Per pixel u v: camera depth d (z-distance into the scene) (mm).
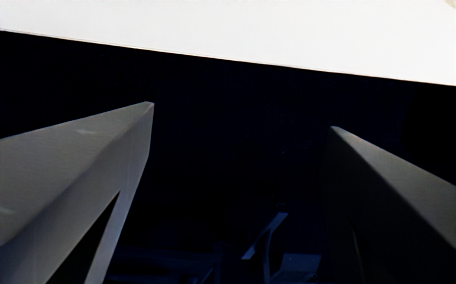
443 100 783
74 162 61
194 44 323
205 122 1743
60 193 53
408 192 64
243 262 2748
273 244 2549
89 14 306
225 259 2713
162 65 1531
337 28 311
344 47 323
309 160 1924
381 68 338
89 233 73
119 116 83
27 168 57
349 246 76
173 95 1636
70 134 71
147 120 91
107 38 320
